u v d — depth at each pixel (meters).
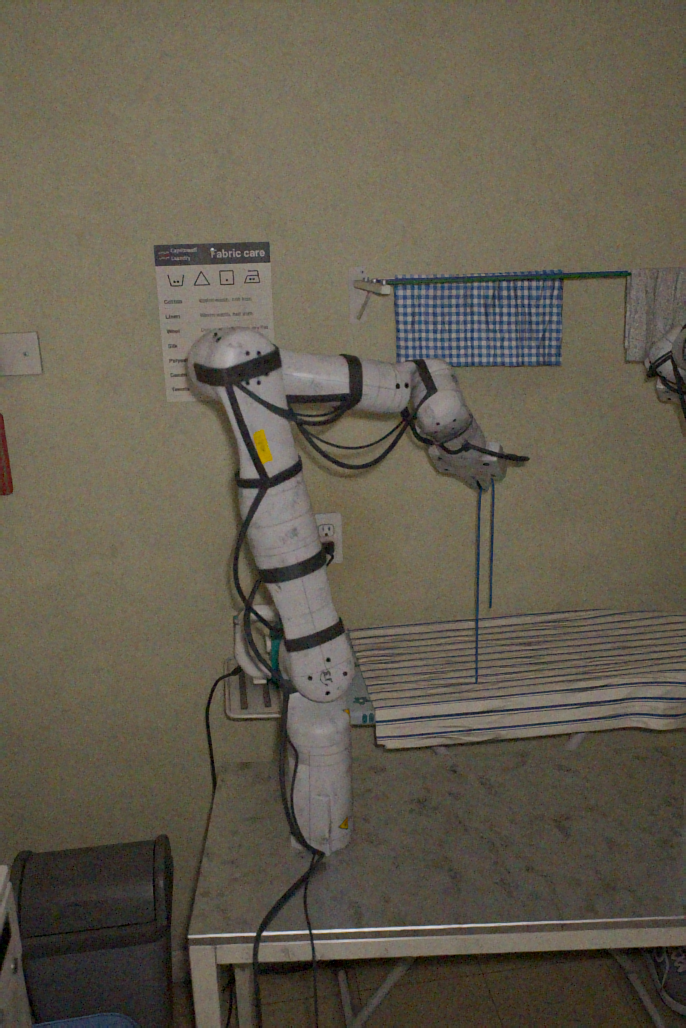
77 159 1.617
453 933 1.126
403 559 1.931
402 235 1.737
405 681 1.677
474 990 2.092
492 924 1.124
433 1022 2.009
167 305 1.706
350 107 1.658
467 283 1.671
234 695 1.675
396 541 1.916
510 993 2.081
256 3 1.587
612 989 2.083
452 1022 2.008
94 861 1.836
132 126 1.615
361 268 1.740
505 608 2.000
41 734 1.925
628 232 1.799
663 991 2.044
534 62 1.682
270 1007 2.063
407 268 1.756
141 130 1.619
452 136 1.699
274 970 2.168
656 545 2.009
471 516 1.925
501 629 1.888
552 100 1.706
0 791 1.949
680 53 1.716
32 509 1.785
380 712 1.574
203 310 1.719
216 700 1.961
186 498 1.823
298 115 1.649
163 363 1.741
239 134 1.644
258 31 1.600
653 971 2.105
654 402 1.911
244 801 1.390
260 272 1.714
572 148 1.737
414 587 1.953
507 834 1.293
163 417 1.770
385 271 1.752
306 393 1.151
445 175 1.717
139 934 1.768
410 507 1.899
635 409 1.909
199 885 1.209
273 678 1.681
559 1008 2.036
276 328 1.753
